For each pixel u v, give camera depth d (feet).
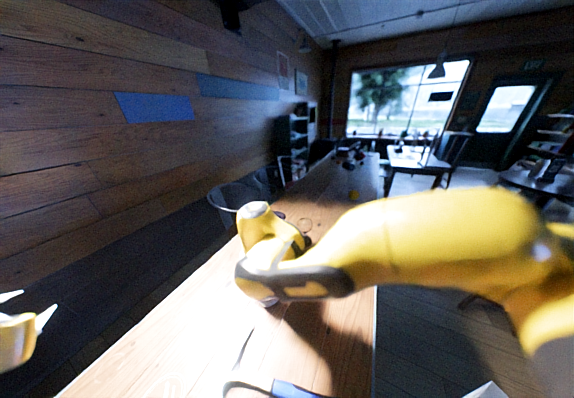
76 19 3.313
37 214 3.312
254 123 8.689
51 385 3.689
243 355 1.459
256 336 1.579
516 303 0.468
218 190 4.279
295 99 12.329
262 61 8.385
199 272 2.236
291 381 1.309
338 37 13.124
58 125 3.345
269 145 10.321
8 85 2.830
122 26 3.886
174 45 4.880
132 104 4.286
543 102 11.590
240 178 8.478
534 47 10.786
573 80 10.723
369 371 1.345
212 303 1.865
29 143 3.100
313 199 3.955
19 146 3.018
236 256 2.464
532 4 9.602
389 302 5.034
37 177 3.238
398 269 0.572
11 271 3.171
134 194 4.664
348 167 5.590
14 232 3.124
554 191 3.938
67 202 3.623
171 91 5.021
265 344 1.523
